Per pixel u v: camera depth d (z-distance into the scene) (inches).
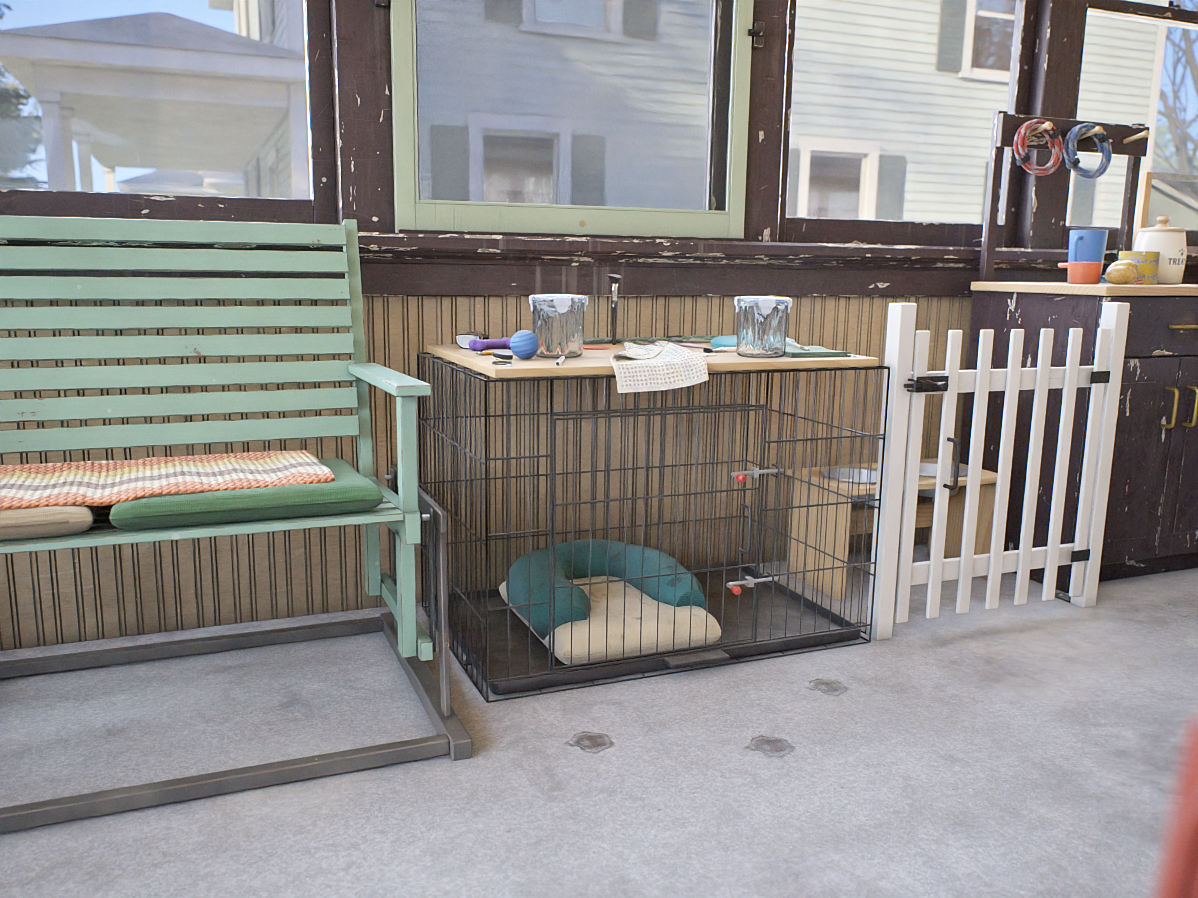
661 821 60.99
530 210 95.60
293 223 81.93
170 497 62.53
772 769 67.48
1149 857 57.97
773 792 64.53
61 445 74.37
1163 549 108.46
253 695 77.77
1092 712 76.88
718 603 98.98
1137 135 115.34
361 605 97.43
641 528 107.52
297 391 80.99
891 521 89.06
